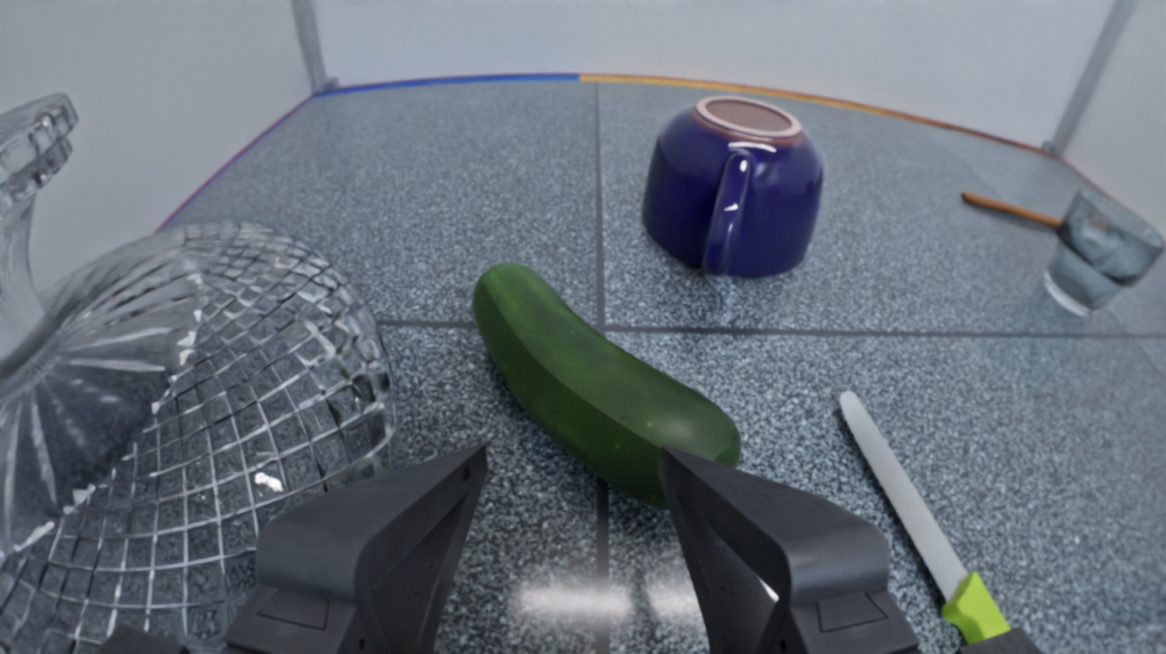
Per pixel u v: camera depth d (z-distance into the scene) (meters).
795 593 0.062
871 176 0.407
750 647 0.085
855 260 0.303
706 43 0.559
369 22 0.533
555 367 0.177
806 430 0.206
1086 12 0.423
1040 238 0.353
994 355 0.239
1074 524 0.154
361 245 0.303
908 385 0.223
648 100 0.514
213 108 0.389
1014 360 0.235
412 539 0.084
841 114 0.540
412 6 0.523
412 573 0.098
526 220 0.324
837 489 0.183
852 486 0.183
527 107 0.489
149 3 0.271
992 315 0.266
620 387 0.165
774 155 0.243
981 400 0.214
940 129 0.560
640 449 0.152
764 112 0.279
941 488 0.178
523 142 0.419
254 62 0.441
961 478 0.181
